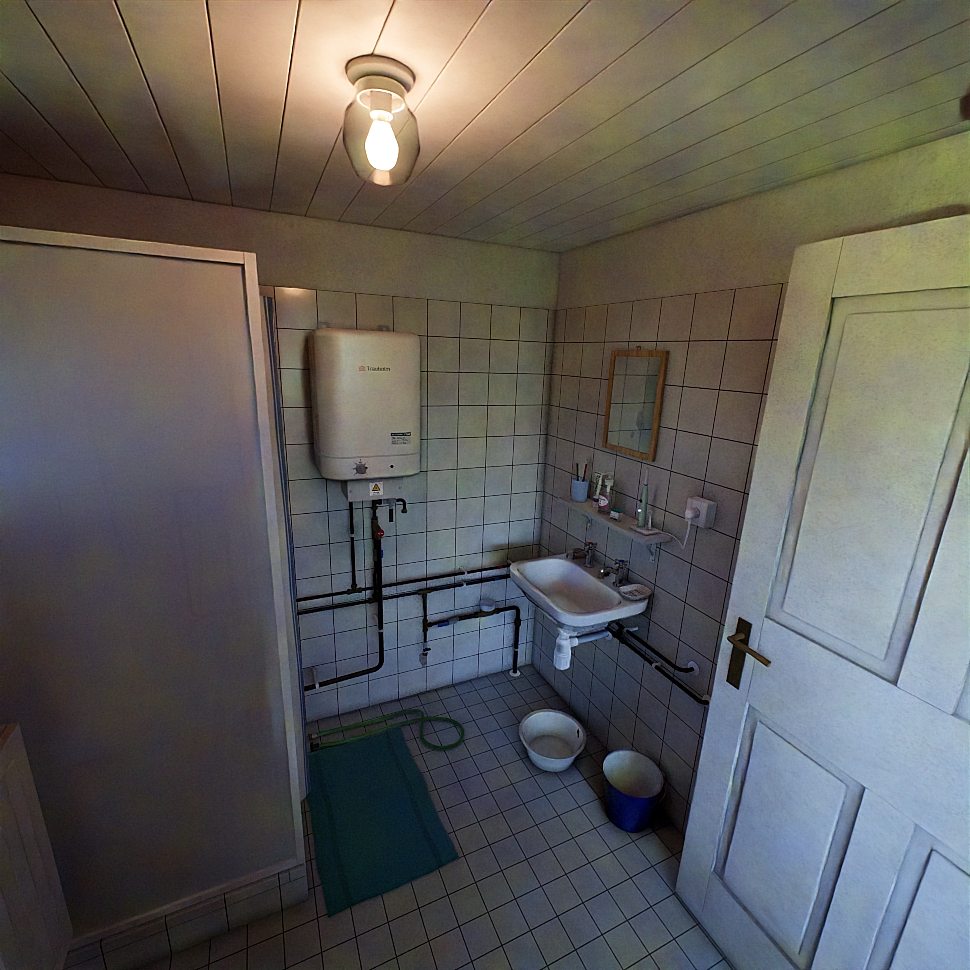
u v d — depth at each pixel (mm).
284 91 928
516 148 1144
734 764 1392
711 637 1652
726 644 1376
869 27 695
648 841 1818
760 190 1358
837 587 1099
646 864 1735
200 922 1442
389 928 1513
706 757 1474
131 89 942
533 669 2794
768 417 1209
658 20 697
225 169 1351
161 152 1247
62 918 1181
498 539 2528
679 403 1696
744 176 1262
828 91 860
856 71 800
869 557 1036
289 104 977
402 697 2528
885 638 1021
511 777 2072
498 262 2161
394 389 1746
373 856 1723
